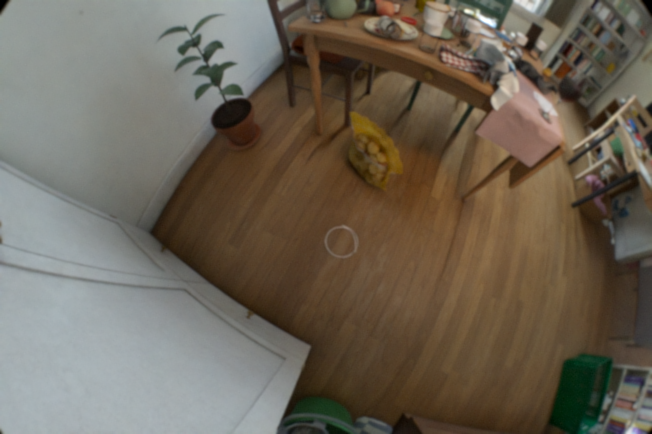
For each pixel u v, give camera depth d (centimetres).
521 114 50.2
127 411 14.9
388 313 103.0
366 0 57.0
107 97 59.5
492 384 84.9
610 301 85.3
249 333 70.5
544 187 120.5
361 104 143.4
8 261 12.2
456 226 114.8
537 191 119.6
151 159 101.7
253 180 127.8
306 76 155.6
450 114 140.3
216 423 23.6
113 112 66.3
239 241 116.9
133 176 94.3
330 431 83.8
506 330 94.3
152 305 46.7
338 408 83.0
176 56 80.9
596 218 102.2
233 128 112.1
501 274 104.7
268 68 152.3
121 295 39.2
